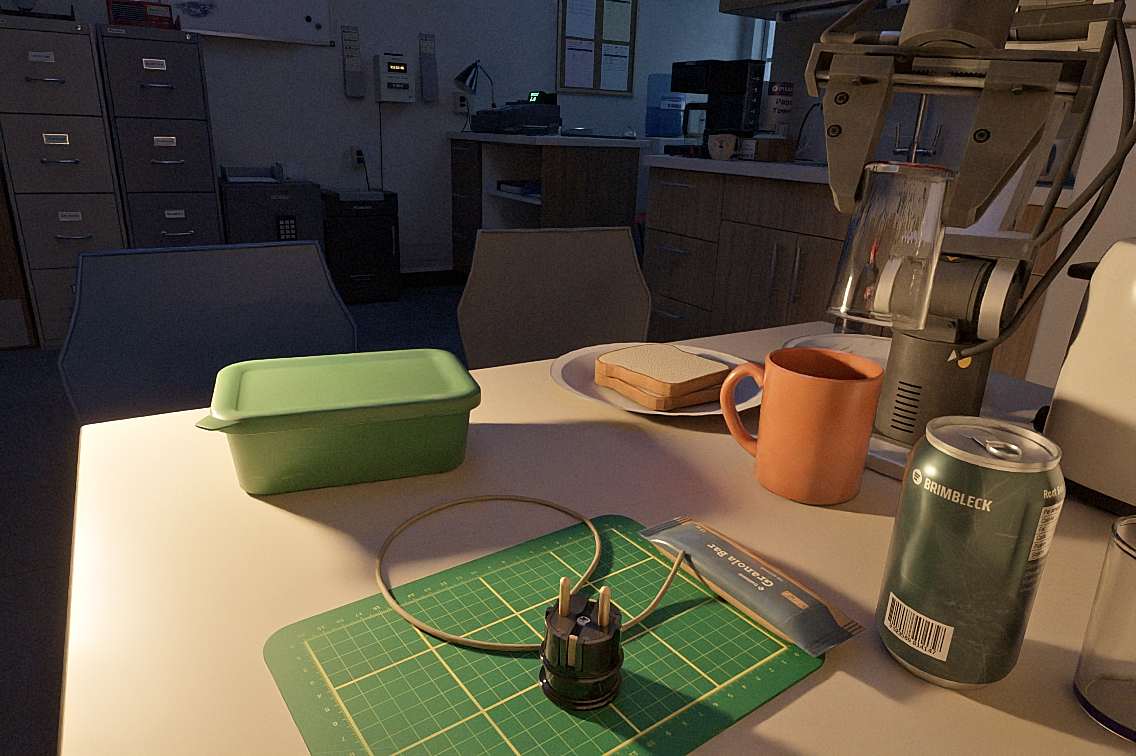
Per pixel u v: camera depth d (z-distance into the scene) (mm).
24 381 2791
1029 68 388
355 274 4068
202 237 3335
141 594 400
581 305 1517
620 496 528
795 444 513
